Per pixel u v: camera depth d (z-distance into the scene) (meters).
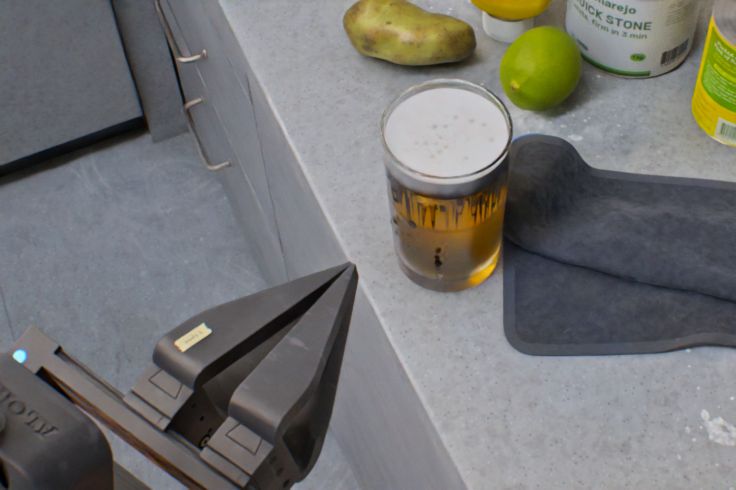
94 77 1.826
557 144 0.826
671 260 0.786
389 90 0.904
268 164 1.192
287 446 0.402
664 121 0.886
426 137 0.708
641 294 0.782
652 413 0.729
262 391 0.369
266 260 1.571
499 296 0.785
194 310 1.815
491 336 0.766
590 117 0.887
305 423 0.399
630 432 0.721
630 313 0.770
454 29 0.888
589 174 0.846
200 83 1.580
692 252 0.795
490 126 0.714
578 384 0.743
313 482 1.632
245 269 1.866
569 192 0.824
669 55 0.899
